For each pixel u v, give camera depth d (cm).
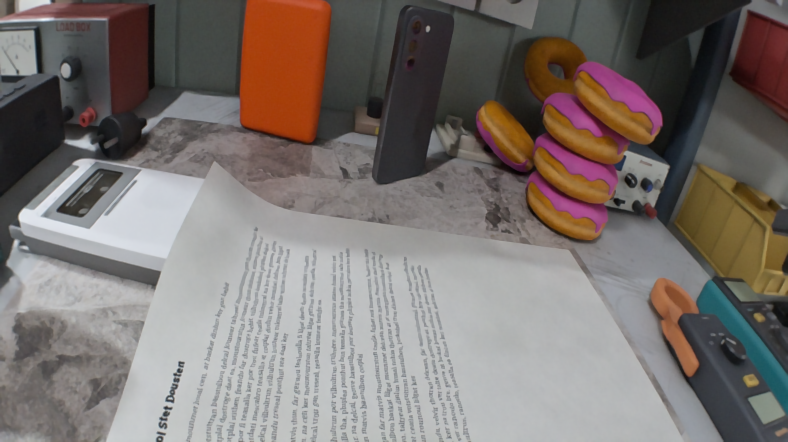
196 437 16.3
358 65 54.2
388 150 38.8
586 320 29.9
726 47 44.9
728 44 44.7
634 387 24.7
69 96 34.0
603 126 34.6
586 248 40.2
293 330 23.2
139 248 21.6
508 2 49.8
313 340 22.9
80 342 17.9
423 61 36.6
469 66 55.7
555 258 36.6
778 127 54.3
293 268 27.5
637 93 31.7
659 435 21.4
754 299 31.3
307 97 41.2
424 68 37.1
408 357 23.5
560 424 21.4
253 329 22.3
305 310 24.7
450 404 21.4
